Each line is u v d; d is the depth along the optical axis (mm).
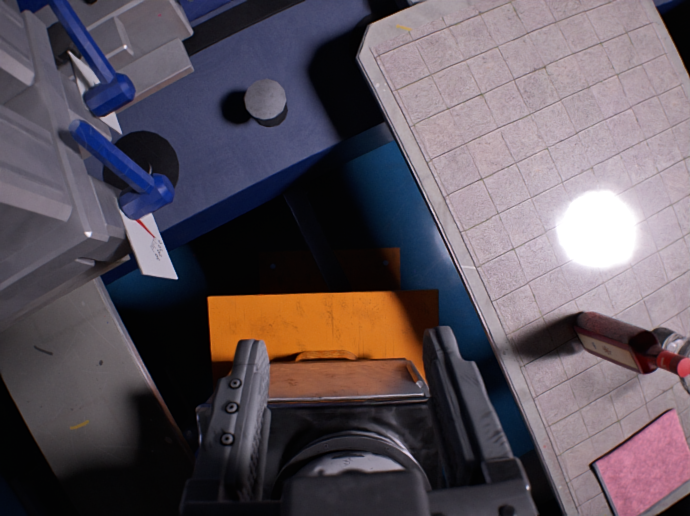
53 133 180
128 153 580
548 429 535
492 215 516
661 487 538
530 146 512
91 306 513
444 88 506
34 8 620
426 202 520
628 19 505
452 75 505
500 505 98
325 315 637
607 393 534
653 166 517
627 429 538
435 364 157
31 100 183
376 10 581
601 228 521
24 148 150
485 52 504
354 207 1368
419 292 638
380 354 643
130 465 526
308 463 365
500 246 519
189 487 115
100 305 513
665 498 542
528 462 705
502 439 125
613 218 520
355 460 355
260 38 580
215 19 571
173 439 525
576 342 529
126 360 518
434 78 505
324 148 592
